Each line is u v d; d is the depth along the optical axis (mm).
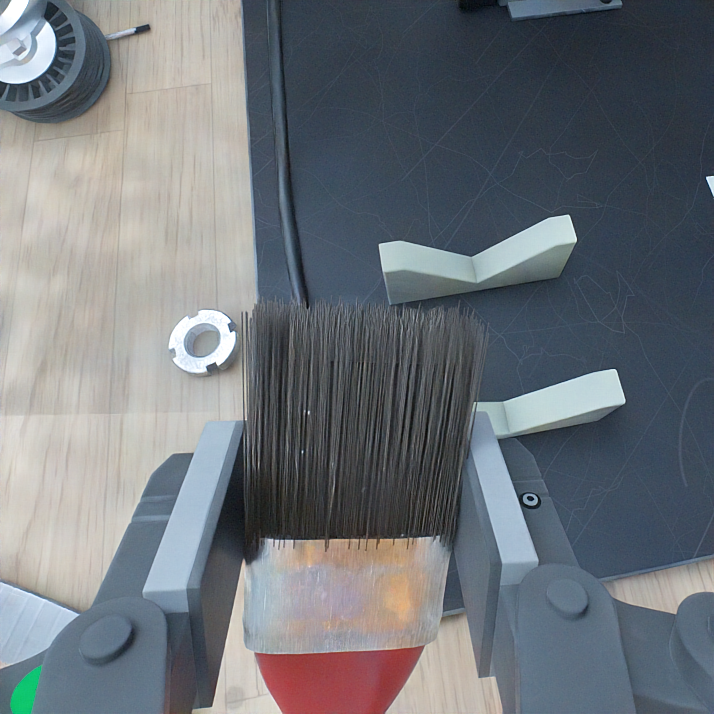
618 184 276
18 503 224
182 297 259
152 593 74
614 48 310
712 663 68
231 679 203
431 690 202
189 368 238
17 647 200
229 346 242
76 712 60
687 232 266
